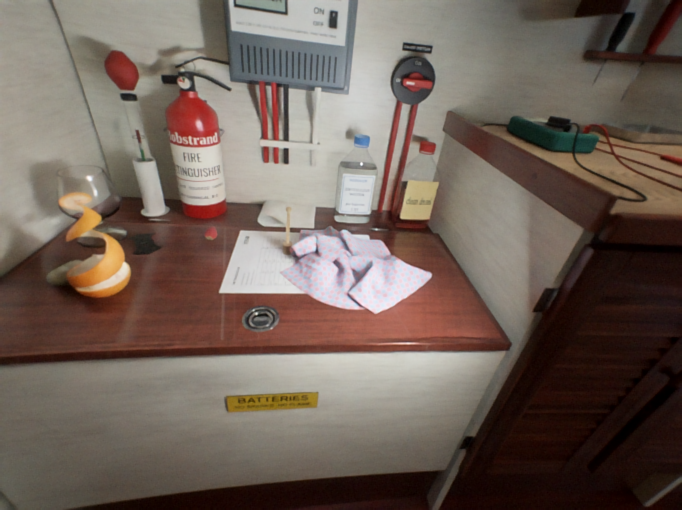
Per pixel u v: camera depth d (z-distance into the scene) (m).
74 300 0.520
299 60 0.648
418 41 0.740
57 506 0.644
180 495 0.748
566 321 0.501
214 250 0.667
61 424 0.526
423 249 0.758
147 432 0.565
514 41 0.763
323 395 0.569
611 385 0.609
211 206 0.792
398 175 0.891
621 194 0.463
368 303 0.567
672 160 0.644
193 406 0.544
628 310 0.515
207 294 0.558
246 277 0.605
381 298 0.582
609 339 0.543
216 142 0.739
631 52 0.807
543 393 0.604
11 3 0.574
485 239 0.654
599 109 0.871
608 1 0.673
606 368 0.590
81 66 0.704
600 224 0.407
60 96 0.670
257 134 0.809
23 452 0.549
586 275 0.453
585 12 0.722
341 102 0.790
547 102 0.845
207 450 0.616
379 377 0.560
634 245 0.458
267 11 0.602
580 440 0.709
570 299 0.476
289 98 0.773
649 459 0.781
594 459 0.786
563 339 0.523
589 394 0.619
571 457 0.743
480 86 0.806
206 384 0.519
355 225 0.858
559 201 0.460
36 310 0.498
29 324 0.476
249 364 0.506
